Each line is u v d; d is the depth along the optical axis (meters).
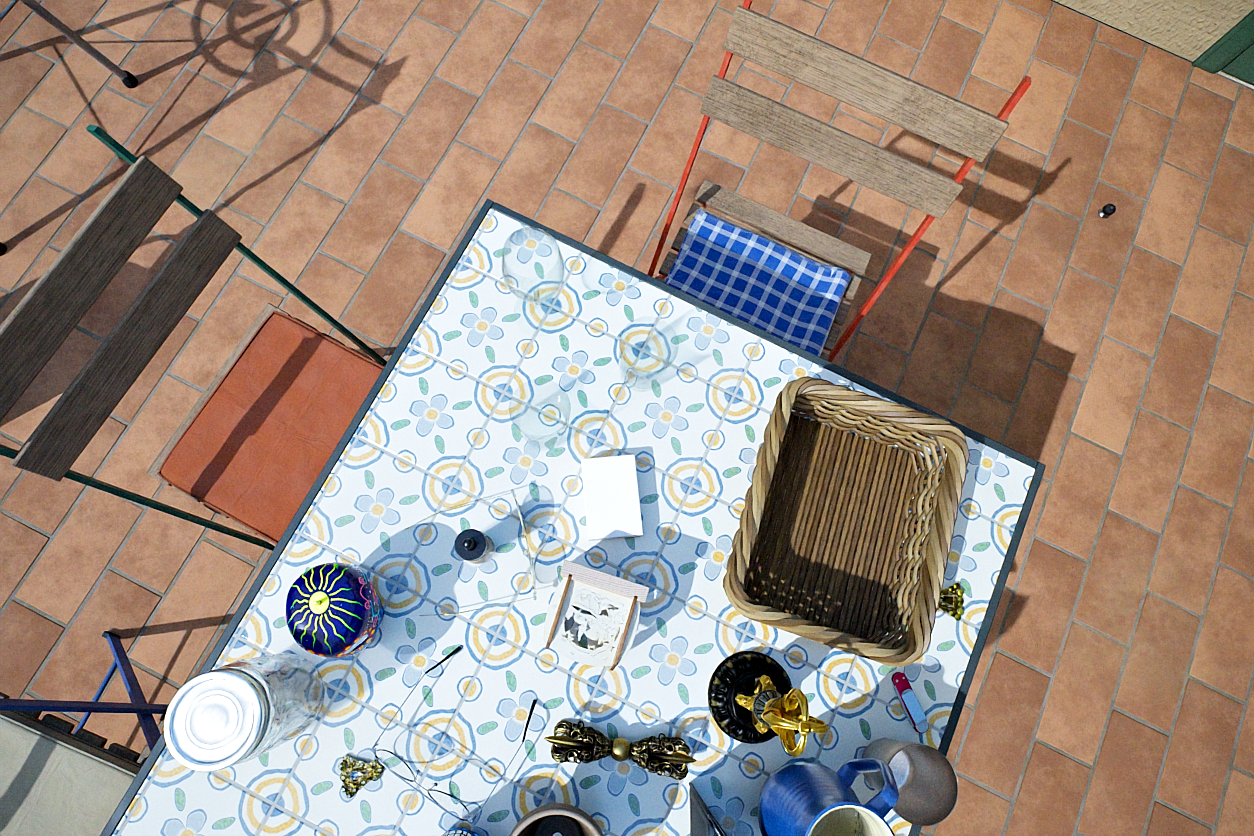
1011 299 1.811
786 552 0.883
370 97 1.842
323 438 1.141
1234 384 1.790
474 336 0.931
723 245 1.287
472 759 0.815
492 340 0.932
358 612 0.744
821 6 1.988
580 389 0.923
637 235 1.793
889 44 1.969
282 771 0.802
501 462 0.895
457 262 0.955
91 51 1.681
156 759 0.797
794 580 0.875
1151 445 1.741
